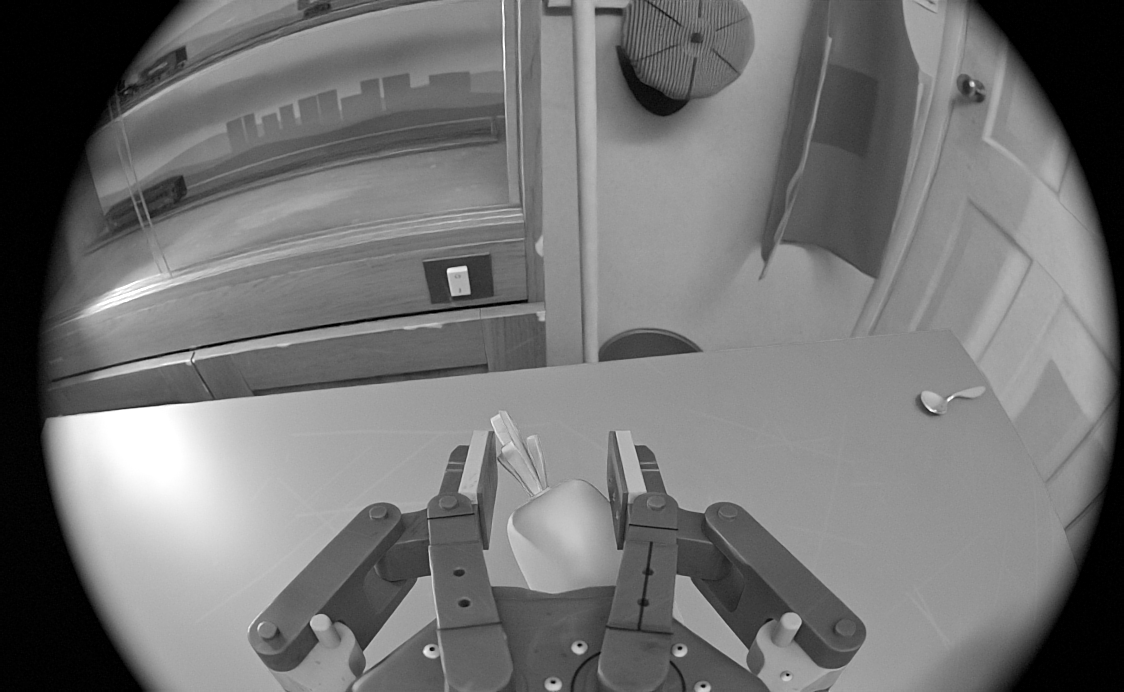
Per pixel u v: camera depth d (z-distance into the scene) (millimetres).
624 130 787
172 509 316
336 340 518
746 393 431
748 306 1138
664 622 86
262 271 451
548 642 88
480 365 596
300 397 416
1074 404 520
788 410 418
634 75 693
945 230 851
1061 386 557
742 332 1199
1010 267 673
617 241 955
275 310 491
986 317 770
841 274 1108
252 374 525
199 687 212
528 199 464
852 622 83
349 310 515
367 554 105
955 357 473
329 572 98
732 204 927
